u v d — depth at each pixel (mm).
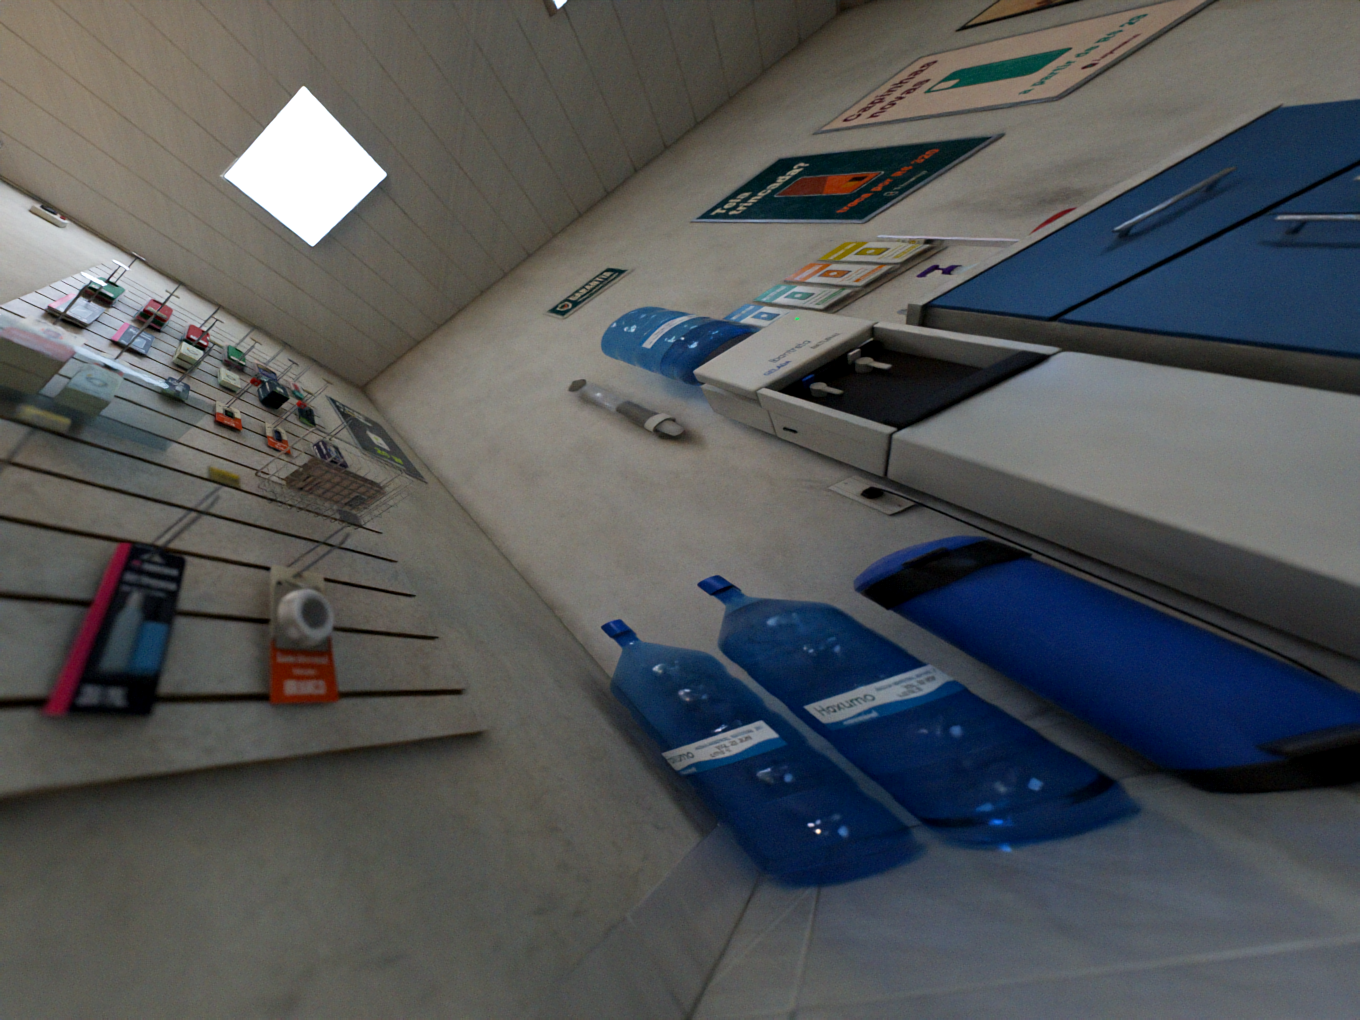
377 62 1795
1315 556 493
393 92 1881
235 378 1240
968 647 690
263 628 507
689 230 1877
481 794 513
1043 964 350
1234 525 534
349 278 2441
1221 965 297
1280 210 648
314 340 2676
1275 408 562
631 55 1995
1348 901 314
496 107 2014
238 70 1710
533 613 1188
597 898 486
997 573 677
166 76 1674
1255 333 600
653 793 757
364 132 1960
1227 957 302
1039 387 708
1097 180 1076
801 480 1110
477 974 348
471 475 1866
